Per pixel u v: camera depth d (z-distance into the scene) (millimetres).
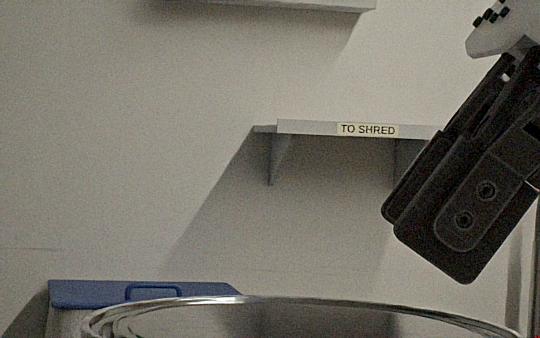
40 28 2448
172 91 2514
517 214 376
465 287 2680
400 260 2642
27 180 2454
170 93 2514
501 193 369
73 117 2470
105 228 2494
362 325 1556
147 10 2496
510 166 368
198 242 2540
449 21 2646
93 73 2476
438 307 2667
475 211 370
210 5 2525
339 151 2601
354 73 2602
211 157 2539
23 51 2442
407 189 436
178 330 1456
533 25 356
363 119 2610
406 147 2549
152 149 2510
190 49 2519
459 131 439
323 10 2568
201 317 1565
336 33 2589
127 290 2210
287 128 2323
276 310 1656
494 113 366
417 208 377
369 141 2615
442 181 376
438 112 2649
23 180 2453
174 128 2518
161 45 2505
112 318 1571
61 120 2465
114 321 1501
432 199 377
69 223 2477
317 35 2580
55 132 2463
